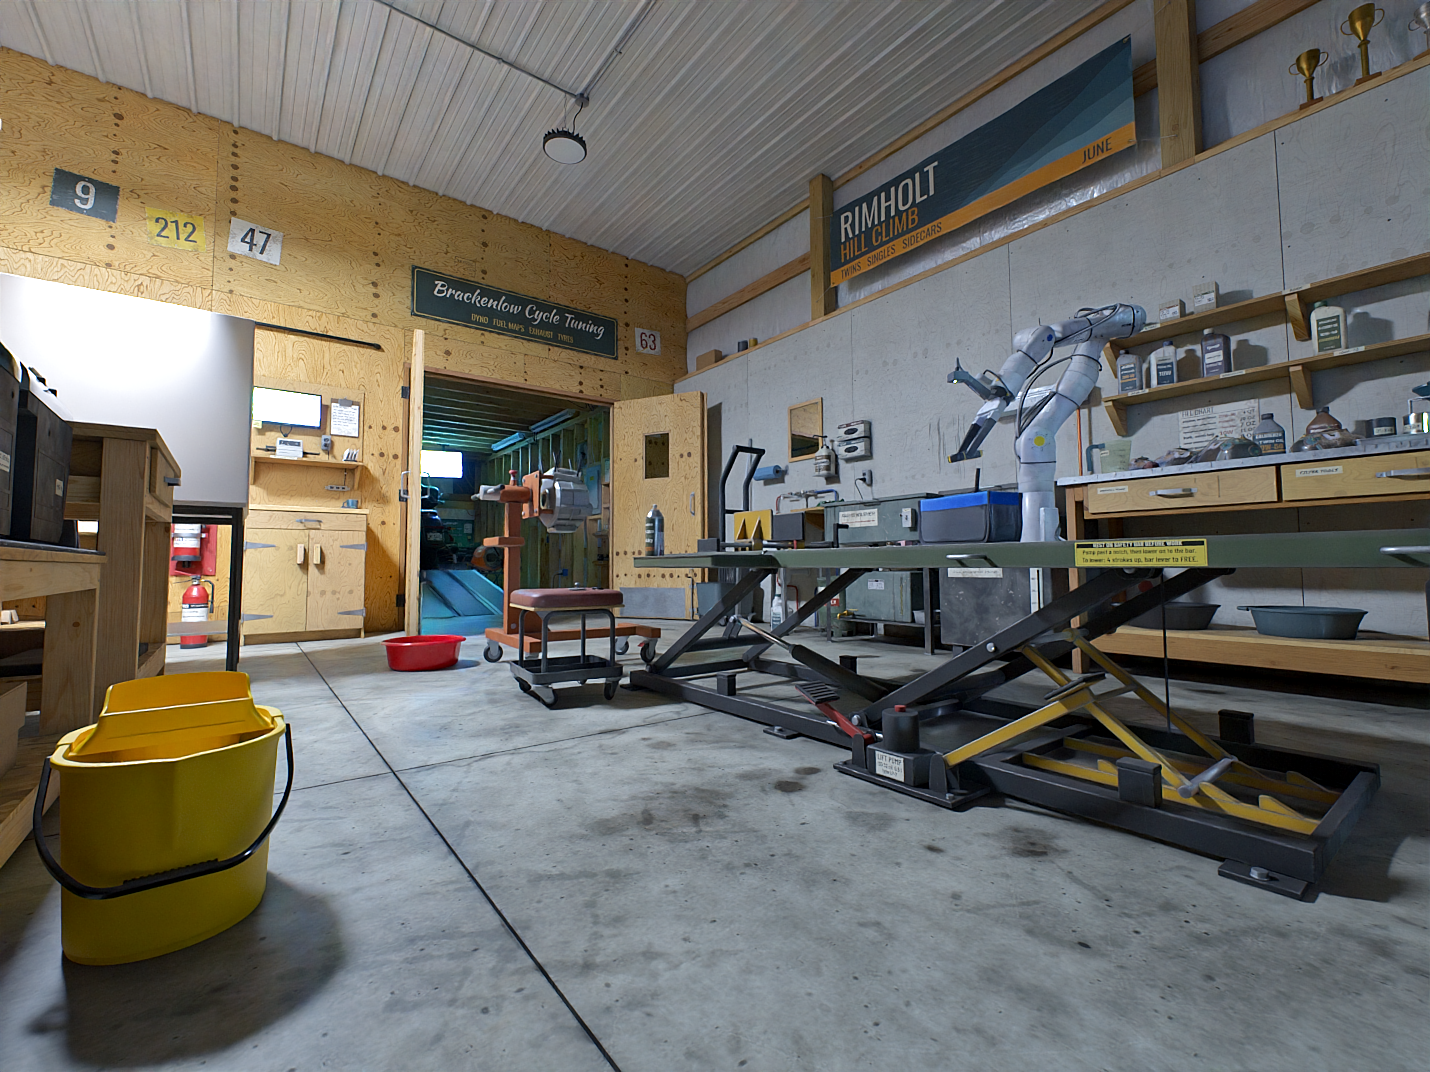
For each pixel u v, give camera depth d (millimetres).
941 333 4099
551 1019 692
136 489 1731
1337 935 839
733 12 3567
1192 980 750
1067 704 1141
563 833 1174
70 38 3720
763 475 5256
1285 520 2718
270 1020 693
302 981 758
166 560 2408
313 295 4687
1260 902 921
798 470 5116
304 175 4691
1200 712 2090
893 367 4395
